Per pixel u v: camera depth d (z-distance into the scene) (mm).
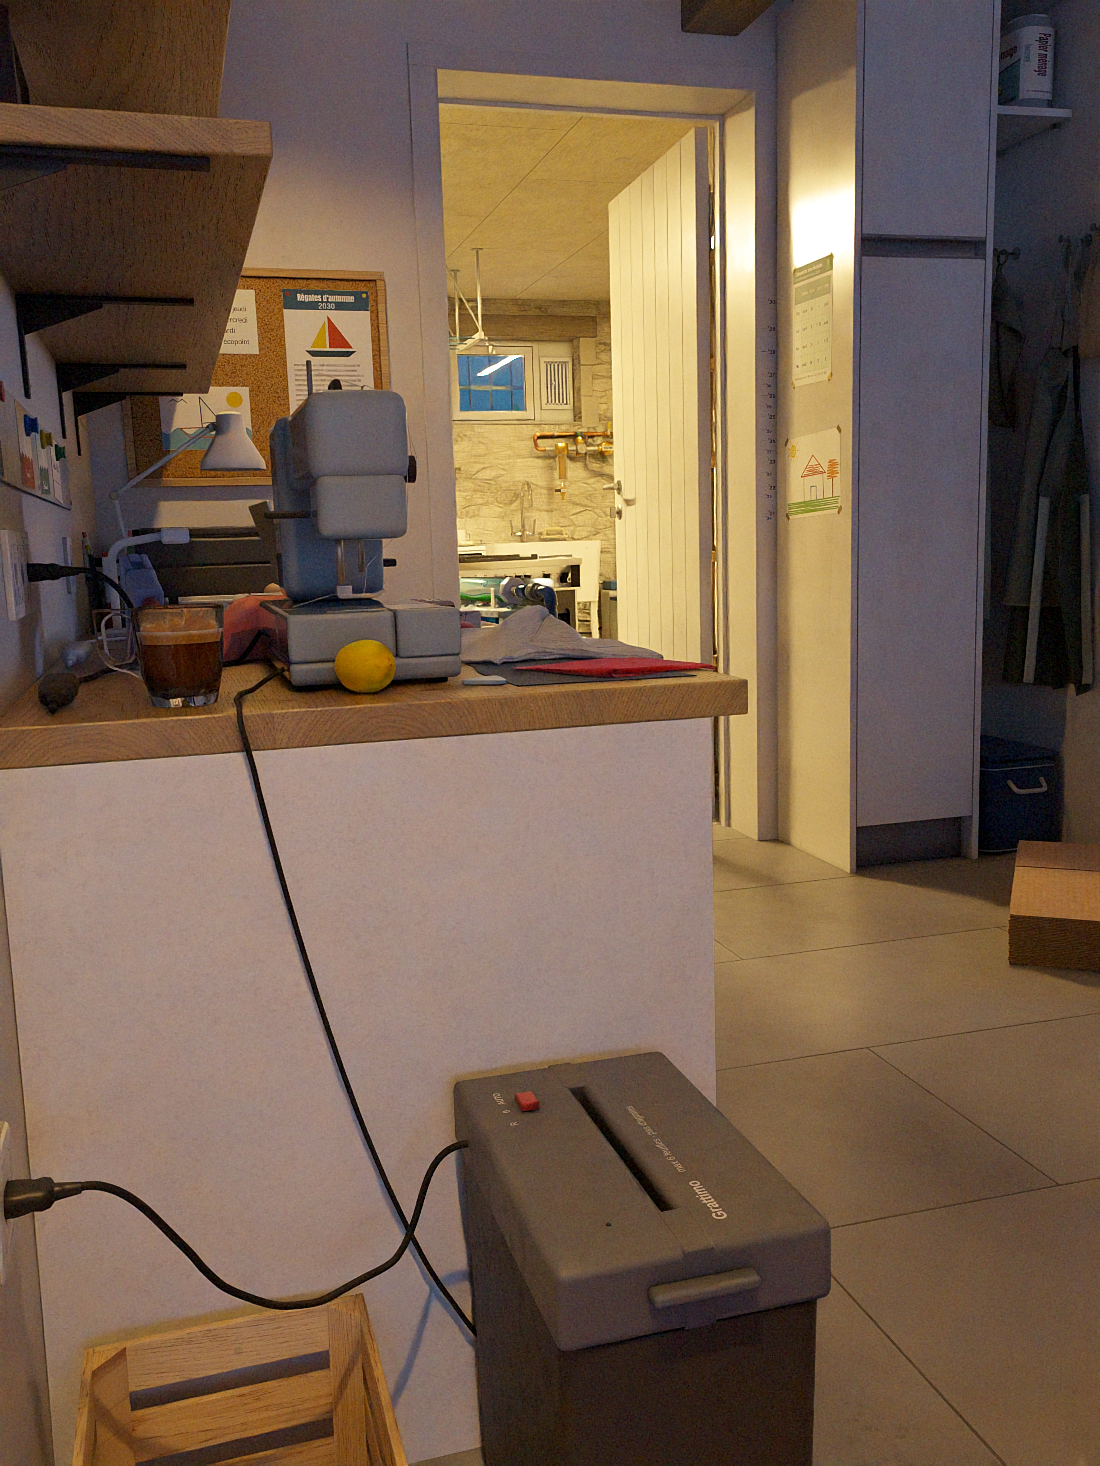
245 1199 1178
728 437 3710
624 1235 919
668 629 4163
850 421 3168
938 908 3012
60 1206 1132
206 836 1122
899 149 3096
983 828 3475
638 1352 904
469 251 6287
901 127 3090
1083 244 3297
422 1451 1263
